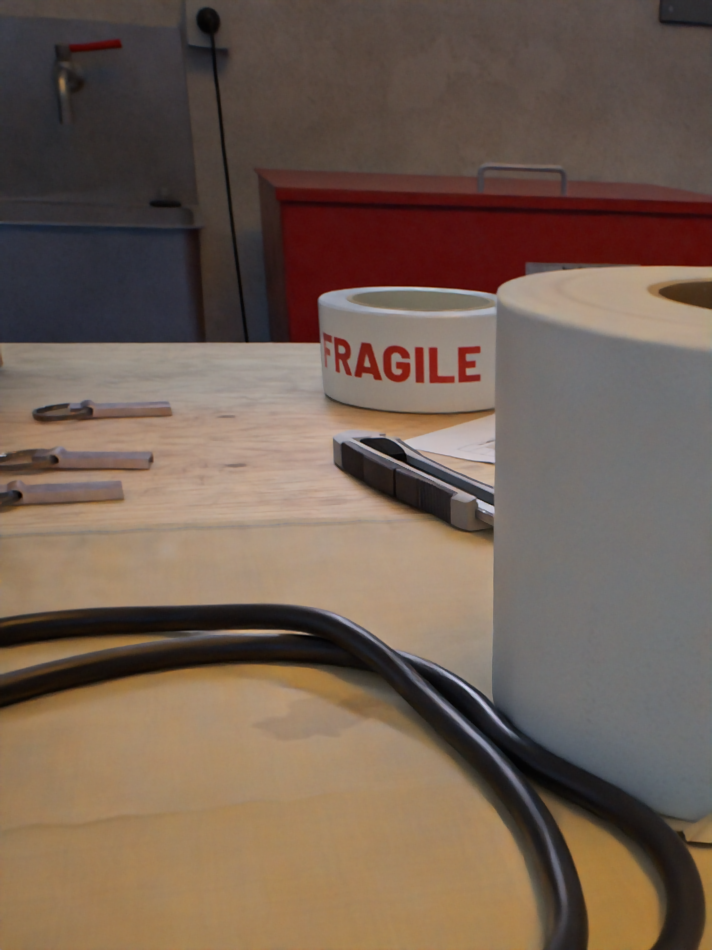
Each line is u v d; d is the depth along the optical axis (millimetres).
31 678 322
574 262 2050
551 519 274
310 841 270
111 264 2033
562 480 268
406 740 315
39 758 297
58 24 2216
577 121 2555
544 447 270
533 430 272
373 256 1953
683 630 263
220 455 558
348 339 643
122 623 363
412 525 476
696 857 269
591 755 289
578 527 268
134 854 262
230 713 324
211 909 245
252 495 504
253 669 349
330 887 254
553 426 265
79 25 2226
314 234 1913
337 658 350
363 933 241
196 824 273
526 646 297
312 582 414
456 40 2421
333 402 667
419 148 2490
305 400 668
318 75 2378
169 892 250
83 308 2052
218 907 246
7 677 318
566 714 291
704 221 2082
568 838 276
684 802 281
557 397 261
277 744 309
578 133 2566
